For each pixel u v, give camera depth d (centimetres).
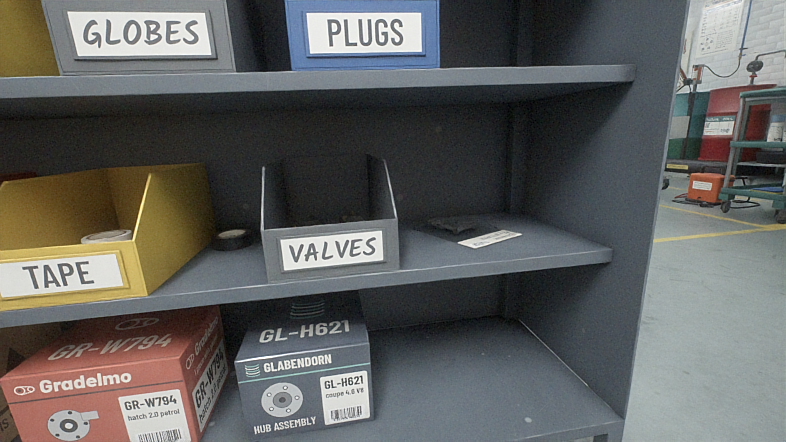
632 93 40.2
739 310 126.8
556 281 57.5
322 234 38.4
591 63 46.0
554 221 56.7
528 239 50.4
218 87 33.4
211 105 44.5
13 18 33.2
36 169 53.8
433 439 44.1
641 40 38.5
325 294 58.8
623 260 43.5
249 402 43.6
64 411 41.0
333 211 62.2
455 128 62.4
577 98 49.1
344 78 34.9
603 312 47.6
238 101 41.5
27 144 52.8
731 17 463.2
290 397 44.4
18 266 34.4
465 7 57.8
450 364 58.2
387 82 35.7
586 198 49.0
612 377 46.9
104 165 55.1
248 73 33.5
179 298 37.7
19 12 33.9
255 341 45.9
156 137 55.3
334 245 38.9
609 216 45.1
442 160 63.5
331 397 45.4
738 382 92.2
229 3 33.4
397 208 64.4
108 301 36.6
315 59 34.4
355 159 60.7
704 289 143.8
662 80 36.5
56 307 35.9
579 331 52.8
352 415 46.6
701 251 185.6
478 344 63.3
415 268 41.5
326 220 55.4
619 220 43.6
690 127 477.0
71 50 30.9
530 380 53.6
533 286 64.5
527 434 44.2
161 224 41.4
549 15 53.6
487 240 50.2
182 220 47.2
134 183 56.0
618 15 41.2
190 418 43.7
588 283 50.0
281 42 54.8
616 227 44.2
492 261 42.7
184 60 32.6
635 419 82.2
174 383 42.2
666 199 314.2
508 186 65.4
